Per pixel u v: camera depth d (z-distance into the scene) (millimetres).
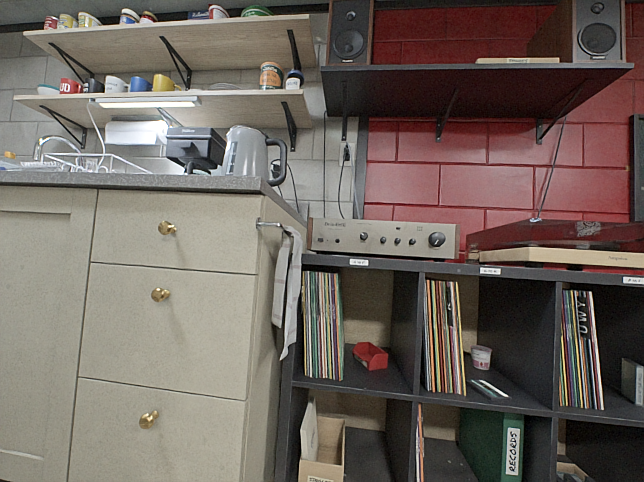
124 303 578
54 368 589
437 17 1123
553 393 596
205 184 549
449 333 667
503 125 1064
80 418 574
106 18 1314
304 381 667
